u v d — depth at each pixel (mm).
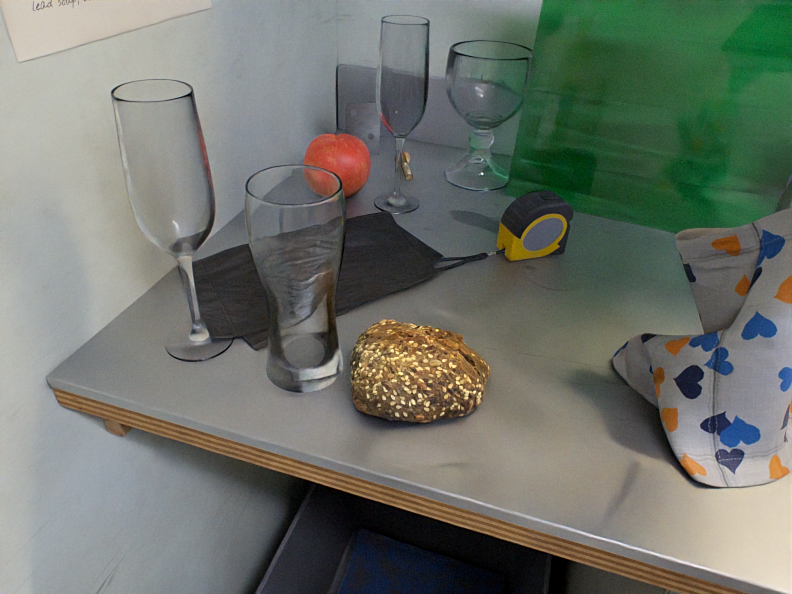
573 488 406
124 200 526
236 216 705
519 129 742
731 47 622
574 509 393
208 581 863
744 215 679
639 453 434
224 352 505
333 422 446
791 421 465
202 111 609
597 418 461
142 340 513
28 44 403
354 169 713
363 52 897
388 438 436
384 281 597
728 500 404
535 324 557
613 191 728
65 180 458
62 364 485
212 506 824
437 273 622
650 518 390
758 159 653
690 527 385
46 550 524
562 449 434
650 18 637
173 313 546
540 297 594
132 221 542
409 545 1294
